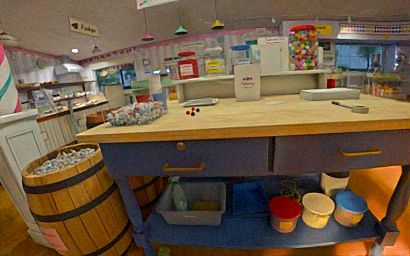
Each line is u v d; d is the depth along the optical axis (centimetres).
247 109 68.0
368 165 47.1
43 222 57.1
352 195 73.4
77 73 632.1
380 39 417.4
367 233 61.6
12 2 239.5
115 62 607.9
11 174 70.2
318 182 104.3
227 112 65.9
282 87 105.1
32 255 81.3
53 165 69.4
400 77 431.3
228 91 110.9
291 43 96.3
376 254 61.9
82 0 277.4
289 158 50.2
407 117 38.4
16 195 76.2
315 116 48.5
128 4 327.3
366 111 45.9
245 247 69.1
